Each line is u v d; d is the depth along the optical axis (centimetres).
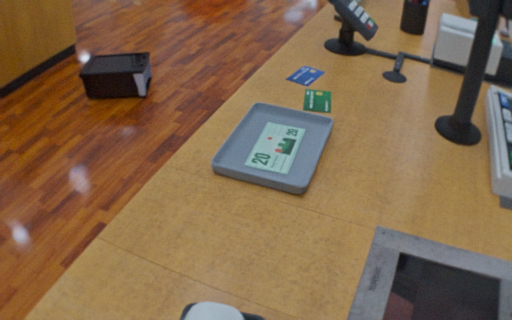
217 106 260.6
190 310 37.0
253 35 357.2
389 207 60.4
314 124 76.3
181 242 54.2
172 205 59.6
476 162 69.8
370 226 57.3
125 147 224.6
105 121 244.7
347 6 97.4
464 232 56.3
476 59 66.9
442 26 96.9
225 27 371.8
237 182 64.0
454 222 57.9
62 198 190.4
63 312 44.0
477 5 54.8
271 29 370.4
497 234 55.7
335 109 81.9
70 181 200.5
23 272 153.4
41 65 295.1
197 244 54.0
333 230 56.7
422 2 118.9
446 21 97.0
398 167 68.0
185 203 60.0
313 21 122.8
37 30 279.7
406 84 92.3
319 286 49.3
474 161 70.0
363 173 66.6
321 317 45.7
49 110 254.4
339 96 86.1
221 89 278.0
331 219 58.3
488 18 62.0
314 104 82.7
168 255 52.3
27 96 269.6
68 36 313.3
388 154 70.8
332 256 53.0
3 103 262.2
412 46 111.7
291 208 59.9
